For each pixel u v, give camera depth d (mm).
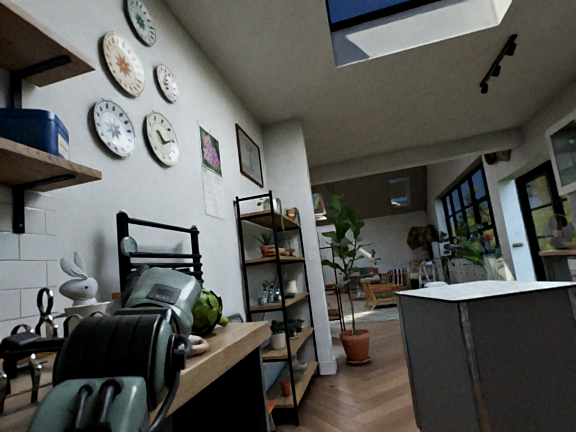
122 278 1126
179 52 1946
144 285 398
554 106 3736
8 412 294
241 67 2518
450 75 2995
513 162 4886
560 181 3294
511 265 5488
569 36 2629
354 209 12036
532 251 5301
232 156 2551
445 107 3643
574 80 3354
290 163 3427
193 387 437
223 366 528
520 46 2683
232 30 2132
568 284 1024
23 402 372
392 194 11873
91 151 1172
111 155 1267
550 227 3653
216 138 2286
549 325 1009
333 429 2063
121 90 1382
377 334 4571
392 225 12004
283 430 2130
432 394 1216
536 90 3500
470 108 3747
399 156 4900
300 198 3365
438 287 1412
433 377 1195
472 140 4667
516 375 980
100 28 1314
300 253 3312
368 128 3960
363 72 2780
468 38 2501
